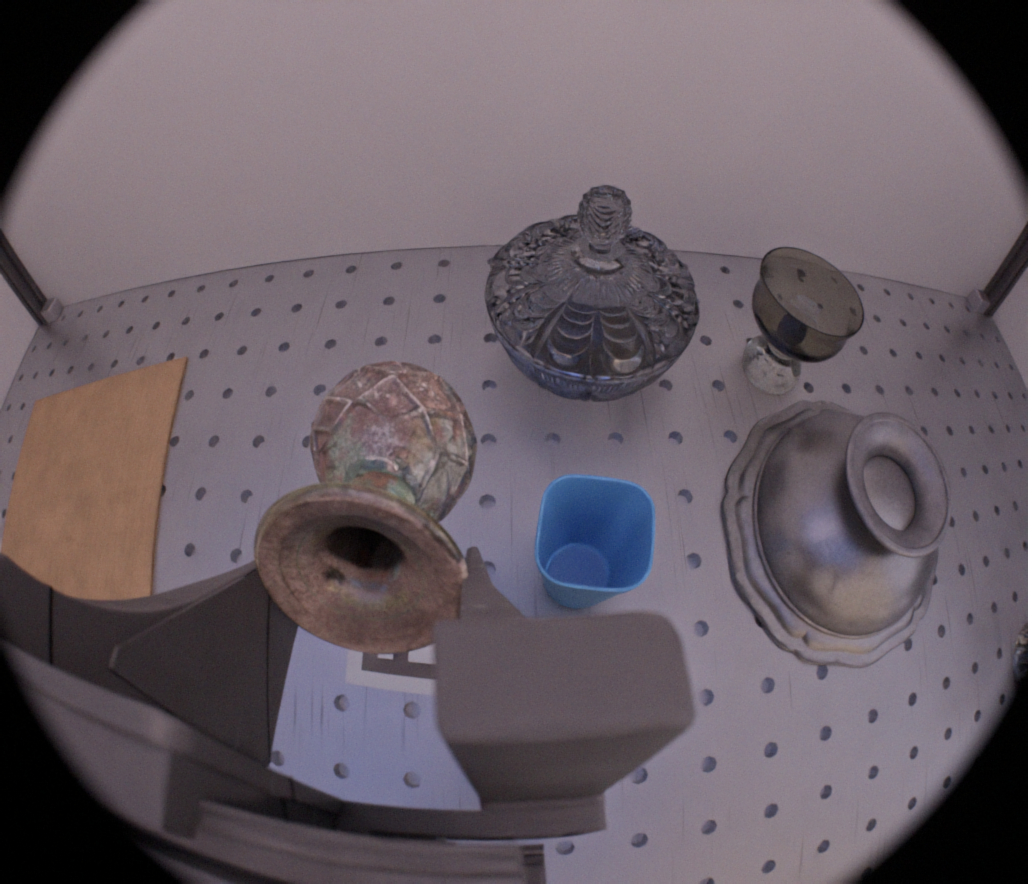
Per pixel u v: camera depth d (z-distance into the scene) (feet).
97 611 0.181
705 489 1.266
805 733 0.923
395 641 0.417
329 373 1.451
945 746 0.813
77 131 0.993
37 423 1.349
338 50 1.046
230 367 1.471
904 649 0.997
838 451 1.088
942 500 0.915
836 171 1.336
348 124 1.267
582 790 0.190
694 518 1.226
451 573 0.379
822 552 0.995
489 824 0.201
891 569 0.930
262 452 1.317
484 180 1.486
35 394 1.440
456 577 0.380
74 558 1.096
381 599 0.423
